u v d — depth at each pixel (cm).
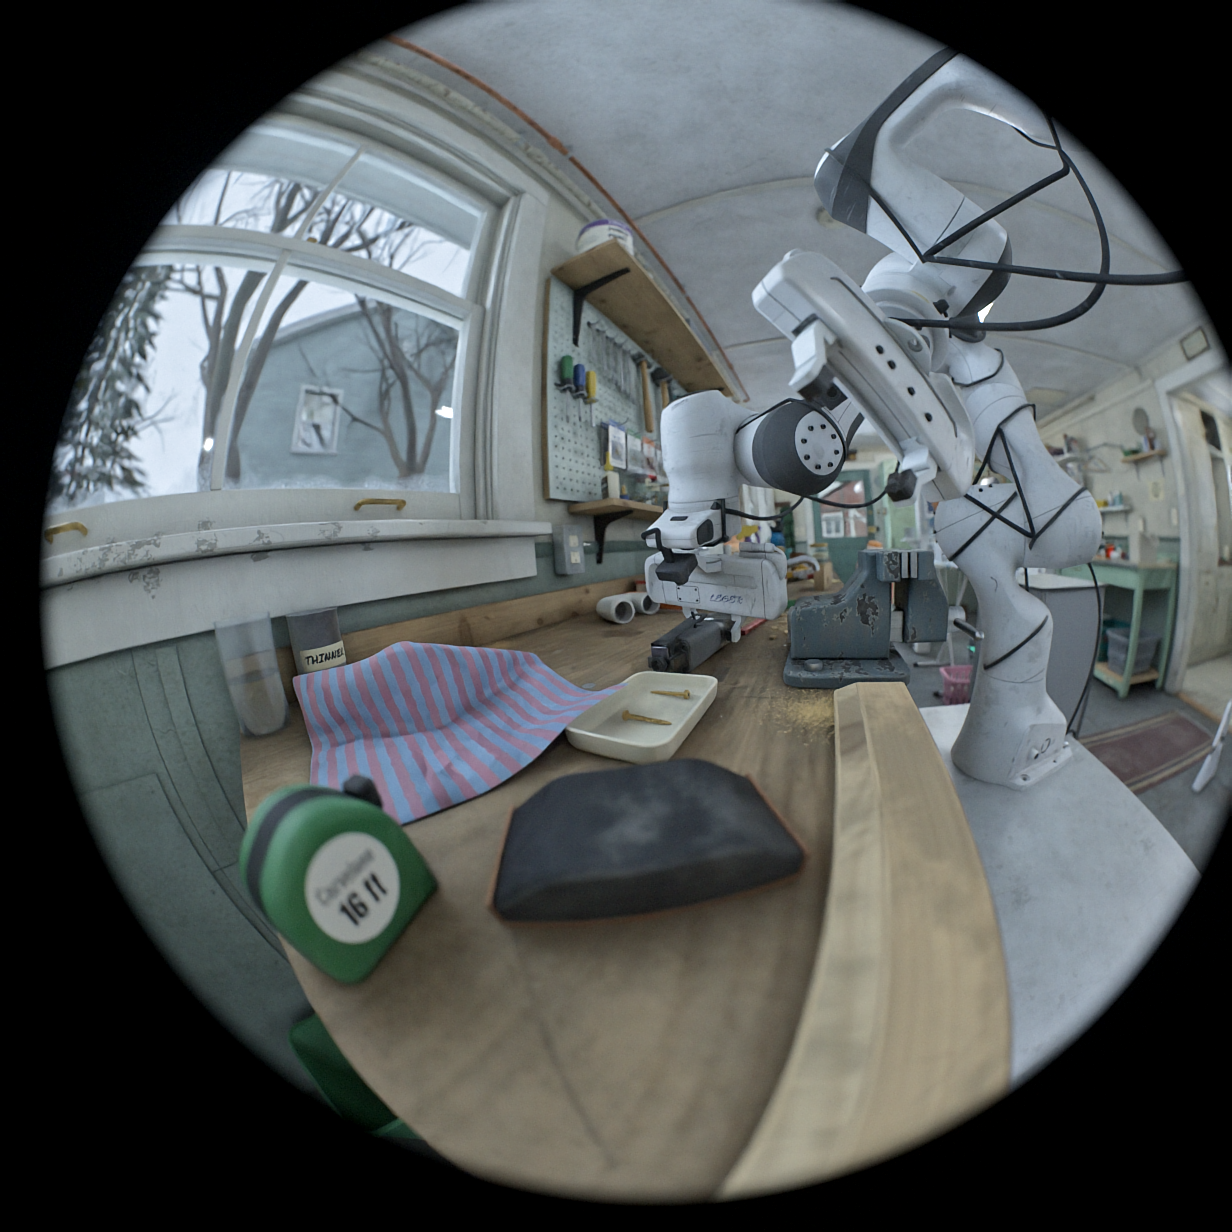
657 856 9.7
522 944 7.9
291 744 18.4
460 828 14.3
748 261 111.6
